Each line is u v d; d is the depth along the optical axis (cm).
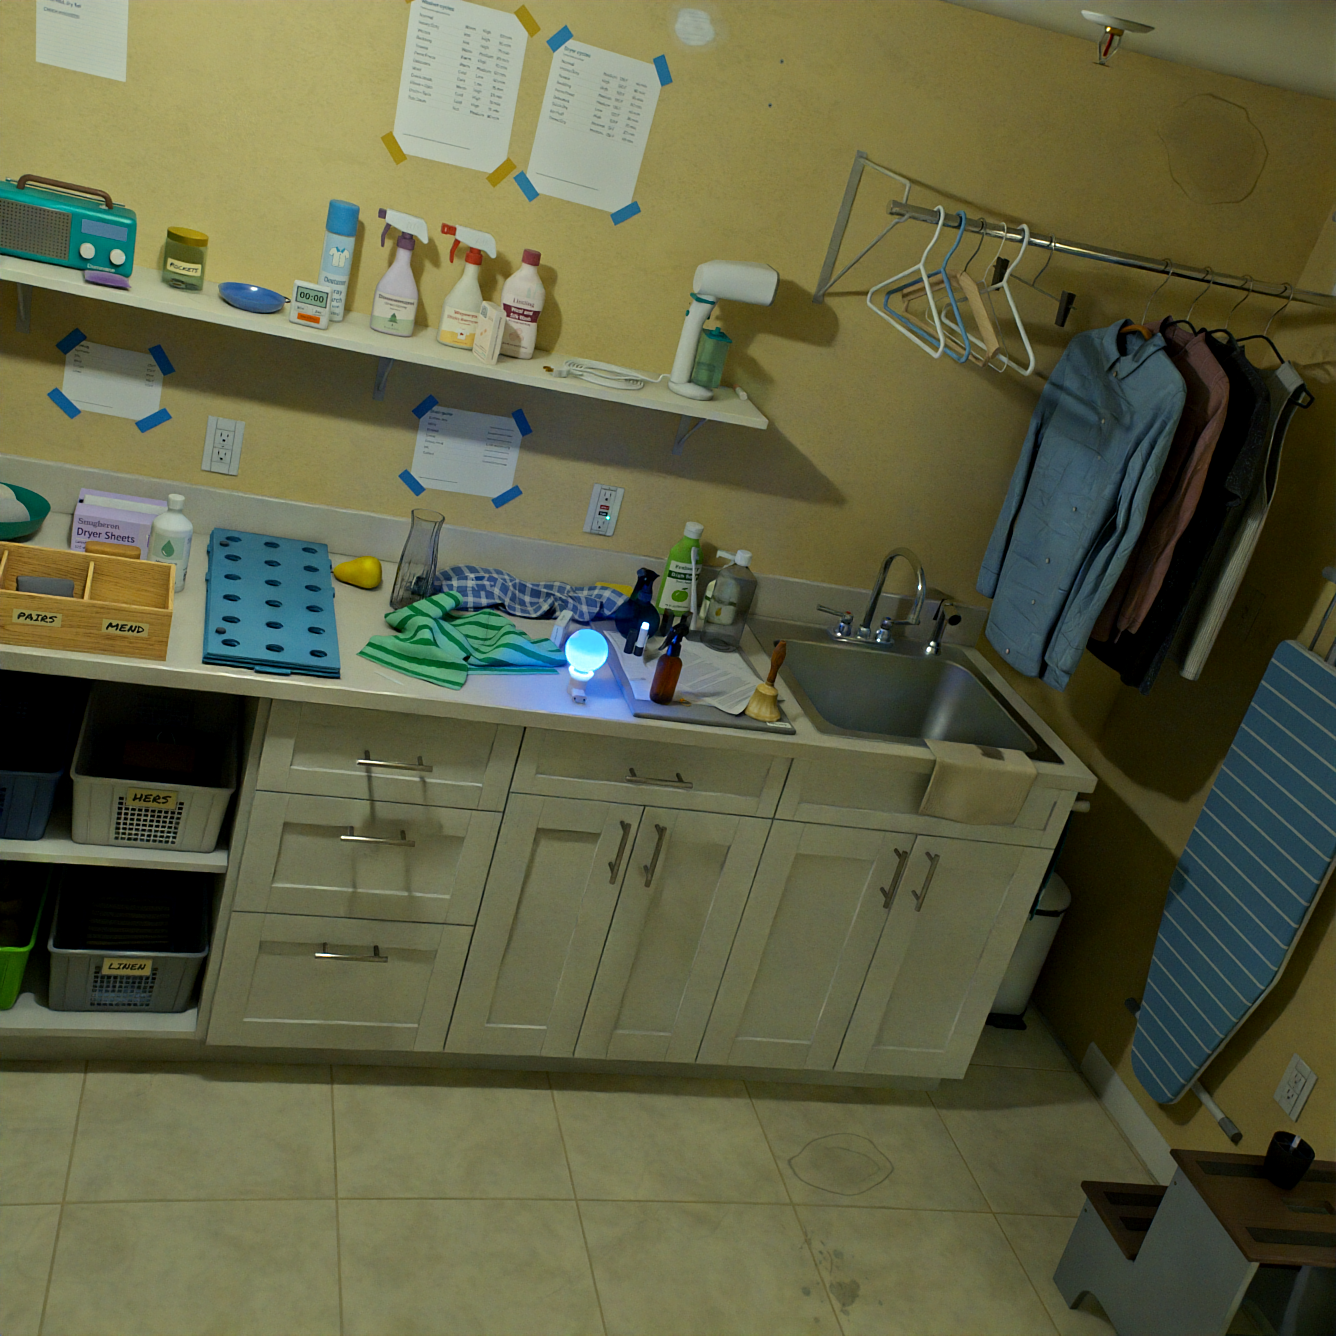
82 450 307.8
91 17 276.9
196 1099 303.1
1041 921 381.9
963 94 316.7
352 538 325.8
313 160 294.1
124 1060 308.1
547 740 289.7
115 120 284.4
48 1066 302.5
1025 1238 327.0
